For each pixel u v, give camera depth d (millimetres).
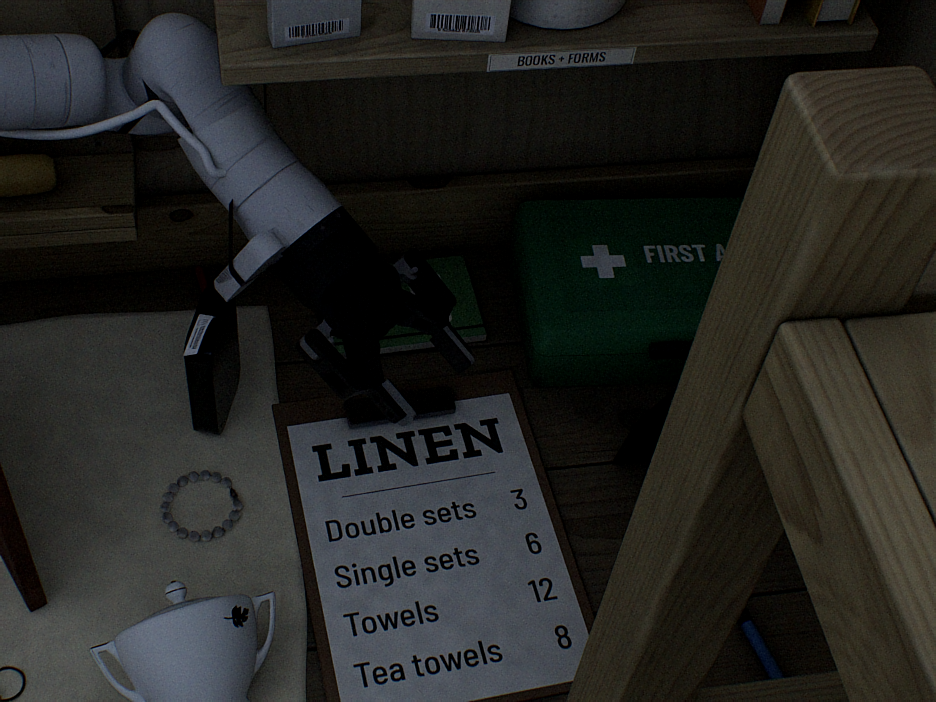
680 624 558
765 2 963
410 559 1113
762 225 402
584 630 1082
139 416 1192
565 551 1130
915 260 386
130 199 1151
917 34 1046
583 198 1325
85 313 1265
